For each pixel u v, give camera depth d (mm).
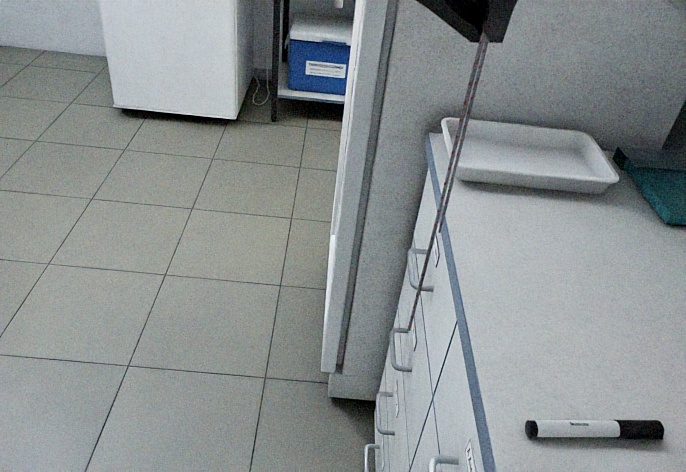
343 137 1719
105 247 2063
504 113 1073
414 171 1156
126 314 1821
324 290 1998
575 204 888
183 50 2618
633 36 980
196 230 2191
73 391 1580
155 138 2707
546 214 858
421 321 1003
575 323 678
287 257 2118
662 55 999
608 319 689
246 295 1941
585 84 1035
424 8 962
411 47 1003
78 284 1904
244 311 1882
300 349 1778
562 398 588
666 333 679
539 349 639
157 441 1487
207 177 2488
